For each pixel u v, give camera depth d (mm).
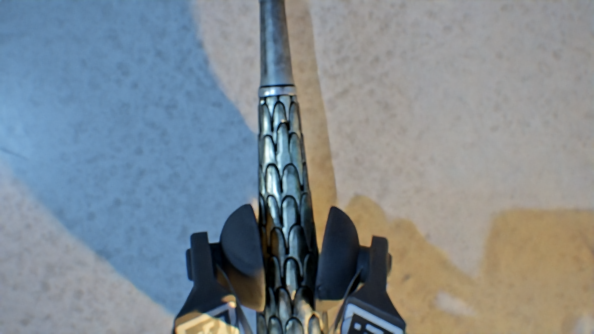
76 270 187
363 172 193
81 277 187
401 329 131
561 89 197
